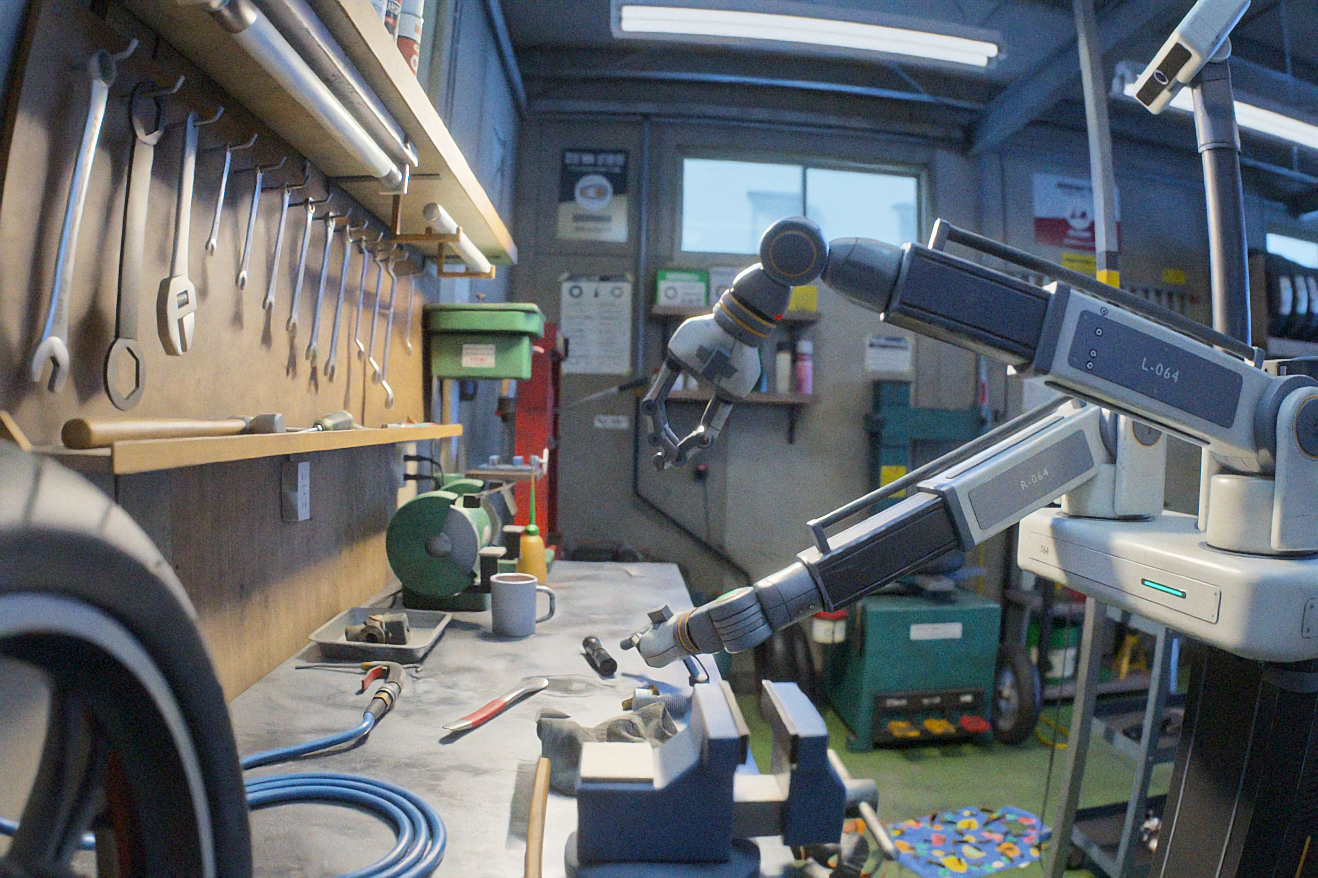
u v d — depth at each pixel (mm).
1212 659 940
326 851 607
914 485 3630
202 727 404
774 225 734
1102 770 2566
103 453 491
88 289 603
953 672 2909
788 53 3169
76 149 556
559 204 3530
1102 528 920
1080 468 999
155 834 384
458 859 622
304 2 647
